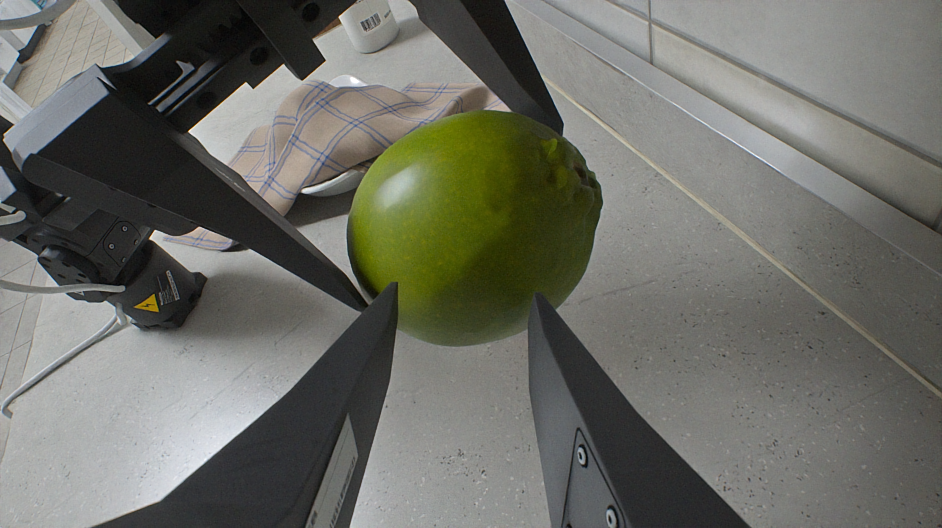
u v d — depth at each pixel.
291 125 0.487
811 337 0.282
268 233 0.126
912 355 0.253
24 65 4.926
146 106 0.136
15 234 0.357
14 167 0.342
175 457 0.367
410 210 0.115
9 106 2.514
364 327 0.098
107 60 4.163
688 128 0.329
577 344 0.098
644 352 0.307
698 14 0.297
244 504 0.064
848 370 0.267
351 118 0.470
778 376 0.275
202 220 0.126
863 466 0.240
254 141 0.607
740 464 0.256
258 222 0.126
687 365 0.294
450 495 0.291
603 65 0.390
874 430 0.247
